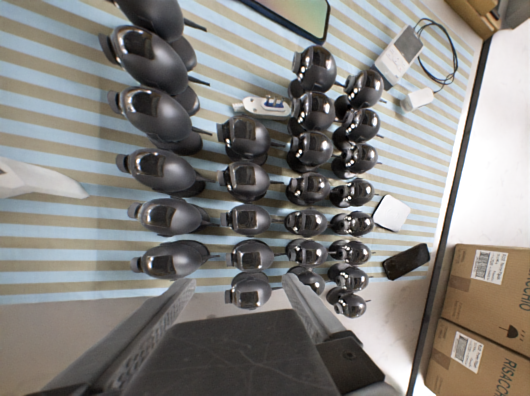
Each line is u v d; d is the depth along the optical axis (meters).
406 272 0.429
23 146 0.179
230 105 0.243
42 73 0.177
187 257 0.192
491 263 0.427
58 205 0.194
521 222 0.657
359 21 0.298
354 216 0.276
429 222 0.448
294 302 0.121
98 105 0.195
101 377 0.052
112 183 0.209
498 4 0.429
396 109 0.355
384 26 0.318
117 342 0.065
